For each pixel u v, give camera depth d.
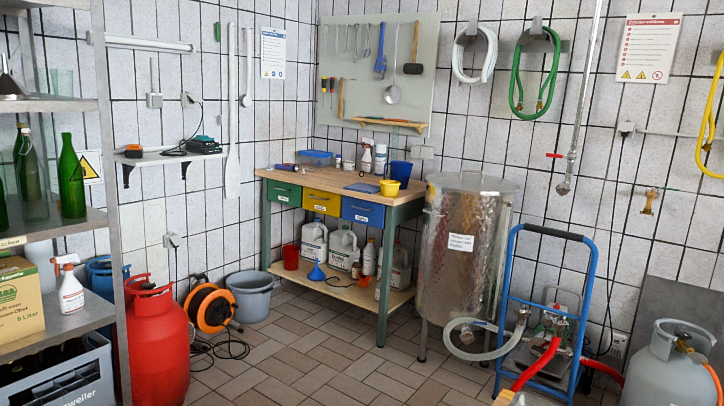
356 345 2.628
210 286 2.660
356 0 2.904
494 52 2.398
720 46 1.938
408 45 2.720
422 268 2.410
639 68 2.100
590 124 2.269
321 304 3.086
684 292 2.154
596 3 2.092
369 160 2.944
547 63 2.332
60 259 1.637
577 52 2.247
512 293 2.650
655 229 2.190
